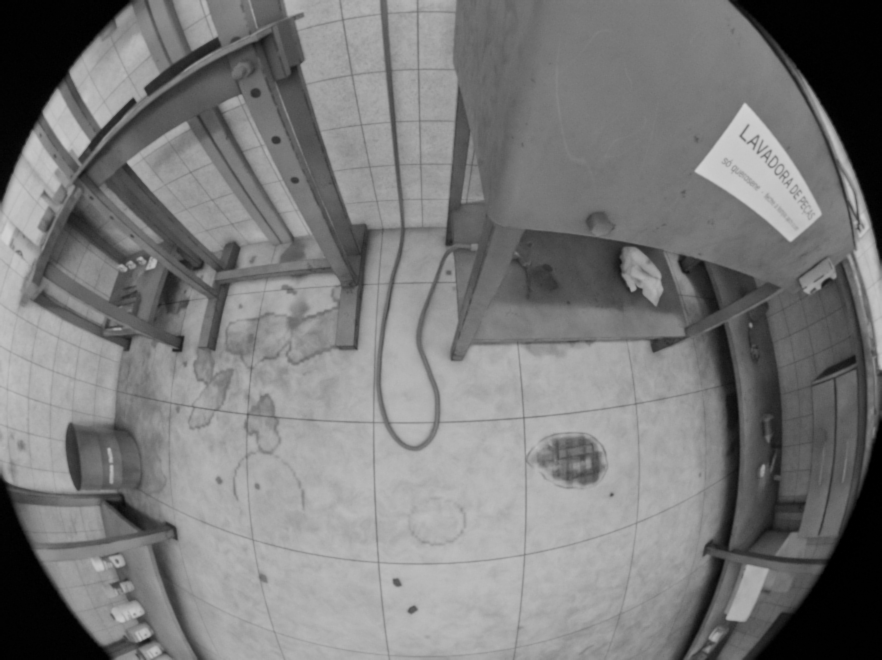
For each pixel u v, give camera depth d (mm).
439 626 576
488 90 173
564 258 742
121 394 755
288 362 833
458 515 706
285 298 900
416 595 618
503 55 120
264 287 914
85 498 336
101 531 362
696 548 591
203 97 215
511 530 689
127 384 773
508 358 847
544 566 645
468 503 717
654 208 179
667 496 690
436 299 902
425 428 783
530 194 189
